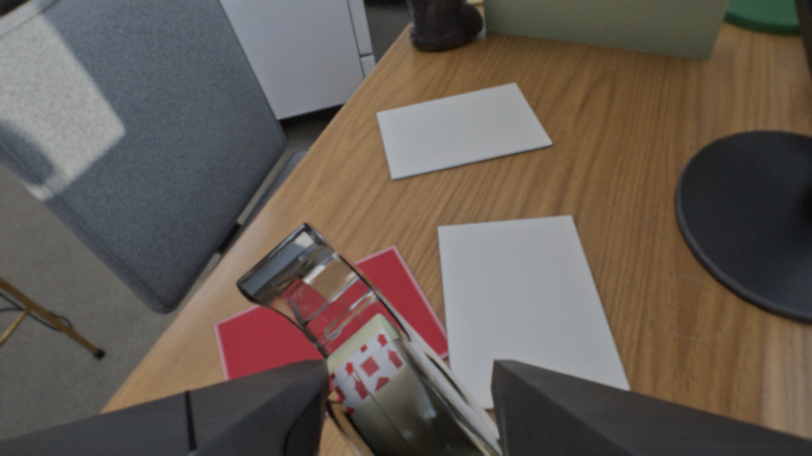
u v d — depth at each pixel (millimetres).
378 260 432
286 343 389
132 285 713
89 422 62
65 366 1310
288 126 1901
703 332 352
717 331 351
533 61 611
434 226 453
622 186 455
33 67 555
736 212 400
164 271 749
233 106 856
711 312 362
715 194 417
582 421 63
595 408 71
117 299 1440
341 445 334
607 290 385
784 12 575
